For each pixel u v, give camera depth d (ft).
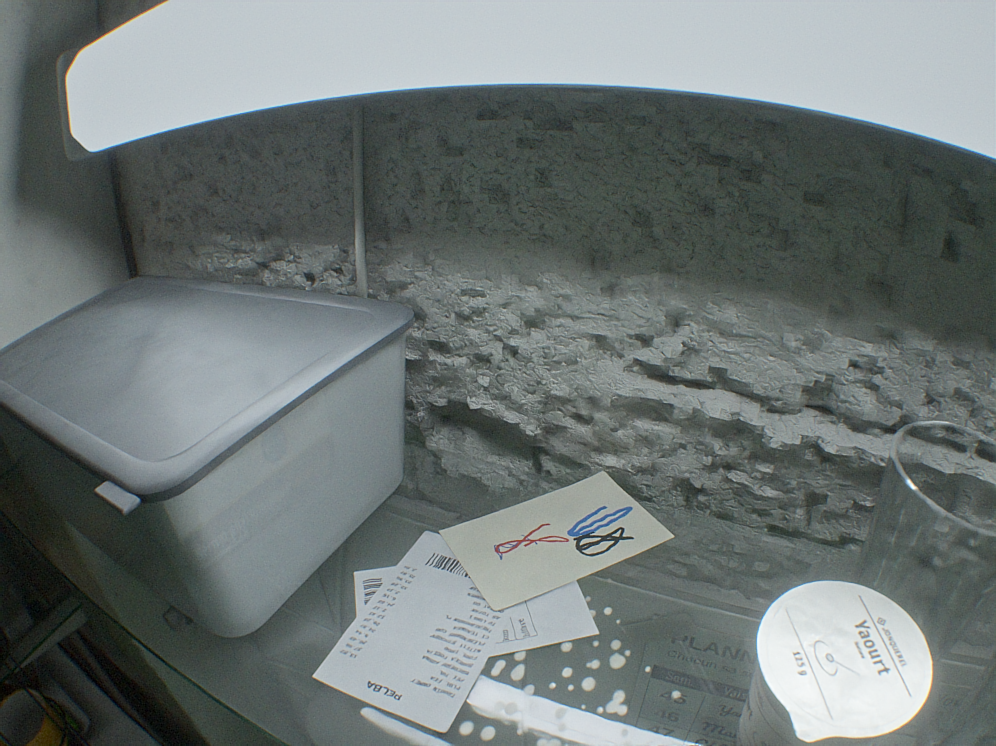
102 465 0.608
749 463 0.990
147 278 1.260
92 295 1.365
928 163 0.621
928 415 0.799
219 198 1.190
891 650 0.527
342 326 0.923
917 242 0.683
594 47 0.537
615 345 0.991
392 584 0.901
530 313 1.025
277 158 1.066
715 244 0.835
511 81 0.628
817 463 0.931
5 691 1.884
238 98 0.759
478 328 1.093
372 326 0.904
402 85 0.677
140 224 1.370
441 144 0.927
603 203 0.876
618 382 1.020
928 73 0.391
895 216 0.691
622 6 0.490
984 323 0.681
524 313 1.032
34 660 2.103
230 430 0.667
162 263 1.395
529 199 0.916
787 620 0.581
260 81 0.713
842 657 0.531
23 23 0.833
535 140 0.865
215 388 0.767
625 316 0.954
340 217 1.081
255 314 0.993
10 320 1.129
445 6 0.556
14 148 0.981
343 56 0.640
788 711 0.488
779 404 0.917
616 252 0.906
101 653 2.510
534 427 1.148
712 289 0.870
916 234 0.679
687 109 0.739
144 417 0.709
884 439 0.858
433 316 1.111
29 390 0.802
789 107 0.590
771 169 0.736
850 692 0.494
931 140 0.524
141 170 1.262
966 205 0.626
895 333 0.772
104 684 3.416
